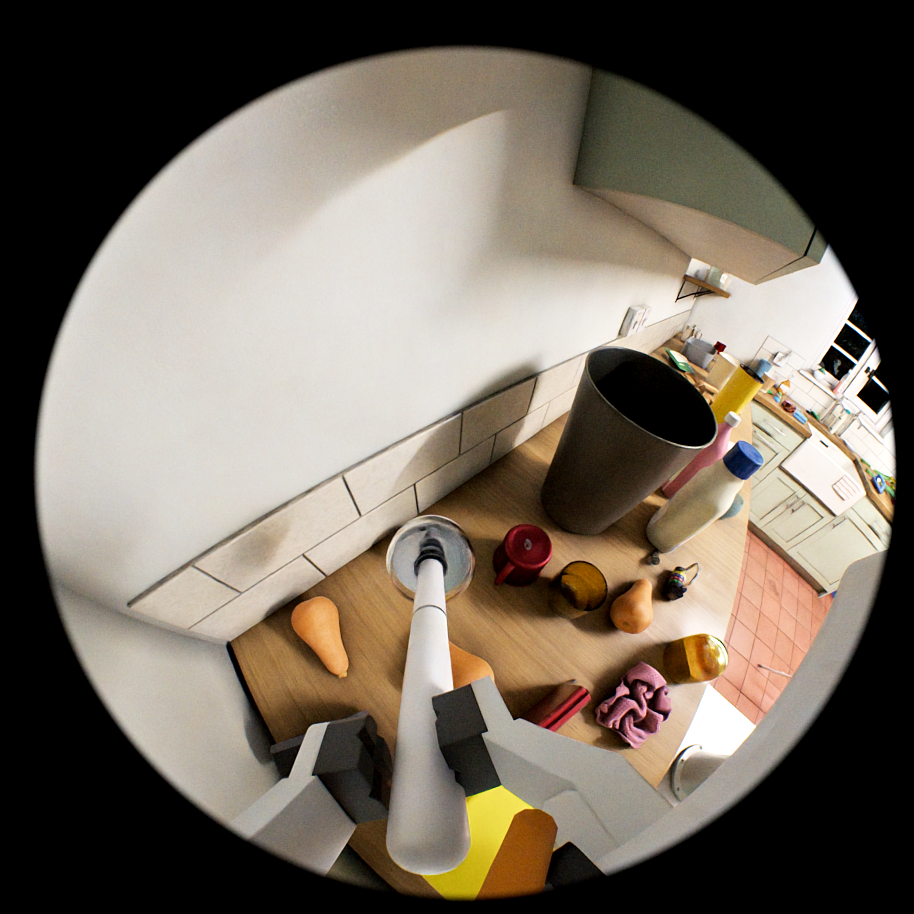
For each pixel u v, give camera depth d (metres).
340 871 0.126
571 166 0.225
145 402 0.125
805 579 1.255
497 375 0.418
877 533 0.710
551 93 0.139
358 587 0.406
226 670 0.283
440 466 0.452
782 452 1.174
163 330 0.112
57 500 0.089
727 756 0.234
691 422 0.344
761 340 1.307
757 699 0.816
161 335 0.113
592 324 0.545
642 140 0.160
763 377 1.172
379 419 0.306
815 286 0.829
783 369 1.260
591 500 0.390
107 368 0.094
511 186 0.208
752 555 1.424
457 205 0.194
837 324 0.848
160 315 0.106
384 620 0.376
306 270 0.157
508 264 0.282
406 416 0.335
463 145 0.153
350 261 0.175
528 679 0.333
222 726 0.198
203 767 0.130
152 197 0.060
